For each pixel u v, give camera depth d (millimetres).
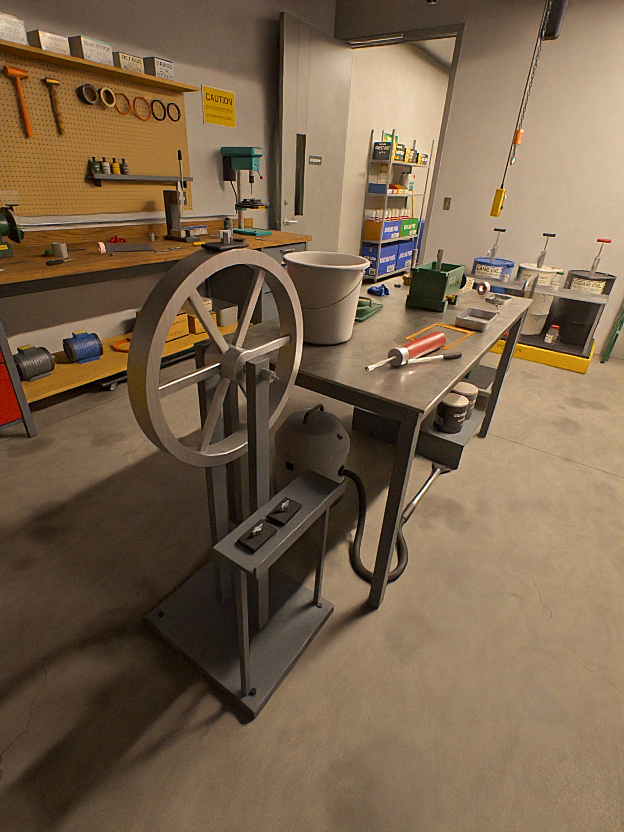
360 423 2602
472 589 1648
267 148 4130
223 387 1009
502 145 3925
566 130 3629
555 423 2852
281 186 4135
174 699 1255
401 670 1361
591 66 3395
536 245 4071
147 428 864
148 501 1995
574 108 3547
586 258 3887
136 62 2749
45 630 1422
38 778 1079
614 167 3544
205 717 1218
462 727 1227
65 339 2818
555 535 1927
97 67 2558
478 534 1909
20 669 1309
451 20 3790
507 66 3690
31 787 1063
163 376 3205
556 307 3926
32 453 2281
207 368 946
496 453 2496
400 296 2179
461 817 1052
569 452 2544
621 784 1126
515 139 2430
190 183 3526
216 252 848
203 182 3651
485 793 1096
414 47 5722
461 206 4313
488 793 1096
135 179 3037
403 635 1467
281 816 1038
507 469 2360
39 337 2952
